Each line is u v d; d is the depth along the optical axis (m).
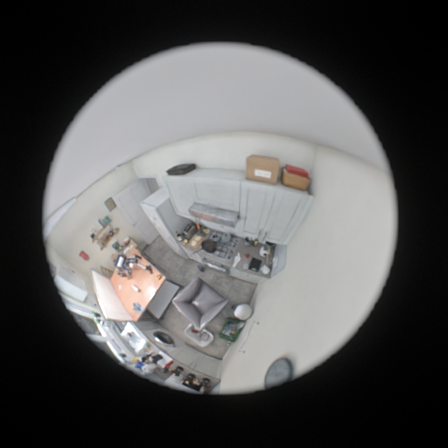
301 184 0.652
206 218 1.170
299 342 0.146
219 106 0.129
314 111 0.058
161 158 1.382
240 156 0.957
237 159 0.995
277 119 0.186
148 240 2.809
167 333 1.023
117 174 1.552
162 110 0.094
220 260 1.588
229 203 1.068
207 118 0.224
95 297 0.629
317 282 0.333
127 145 0.229
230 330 1.220
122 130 0.092
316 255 0.448
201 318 1.078
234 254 1.648
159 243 2.956
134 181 2.076
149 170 1.717
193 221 2.140
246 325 1.074
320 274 0.339
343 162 0.236
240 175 0.946
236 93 0.073
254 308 1.248
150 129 0.179
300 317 0.290
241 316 1.126
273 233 1.073
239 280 2.060
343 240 0.245
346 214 0.249
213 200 1.136
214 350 0.873
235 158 0.996
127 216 2.010
